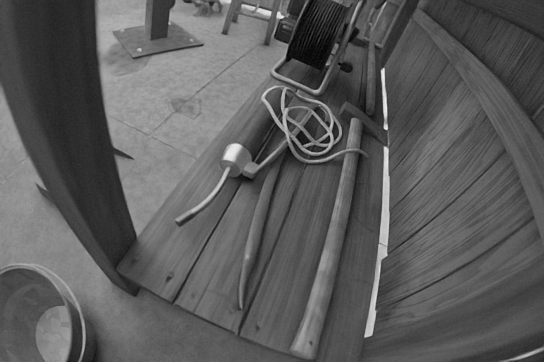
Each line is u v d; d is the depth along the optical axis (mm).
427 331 255
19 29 91
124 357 407
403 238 640
